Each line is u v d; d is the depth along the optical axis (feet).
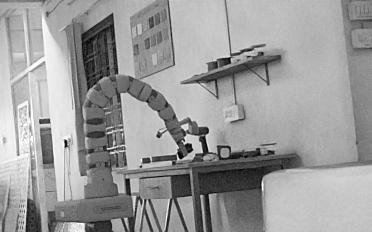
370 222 6.122
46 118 42.074
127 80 12.450
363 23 12.051
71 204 11.979
